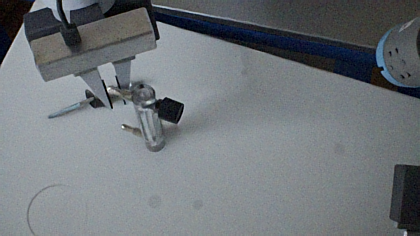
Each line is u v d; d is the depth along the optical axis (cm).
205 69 71.9
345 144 68.1
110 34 48.0
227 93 70.7
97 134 69.0
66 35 46.4
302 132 68.7
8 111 70.2
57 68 48.1
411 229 50.1
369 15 78.4
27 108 70.3
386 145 68.0
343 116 69.4
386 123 69.0
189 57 72.5
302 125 69.0
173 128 69.1
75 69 49.0
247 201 65.8
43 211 65.7
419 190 49.1
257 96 70.5
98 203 66.0
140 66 72.1
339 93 70.5
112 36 47.9
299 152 67.8
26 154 68.2
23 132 69.2
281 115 69.5
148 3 54.1
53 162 67.8
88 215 65.5
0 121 69.8
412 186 49.2
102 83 59.7
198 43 73.2
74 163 67.7
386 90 70.6
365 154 67.6
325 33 77.5
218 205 65.7
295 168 67.1
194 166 67.4
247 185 66.5
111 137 68.8
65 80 71.6
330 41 77.7
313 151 67.9
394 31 60.5
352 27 77.8
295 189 66.2
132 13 48.7
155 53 72.8
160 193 66.3
